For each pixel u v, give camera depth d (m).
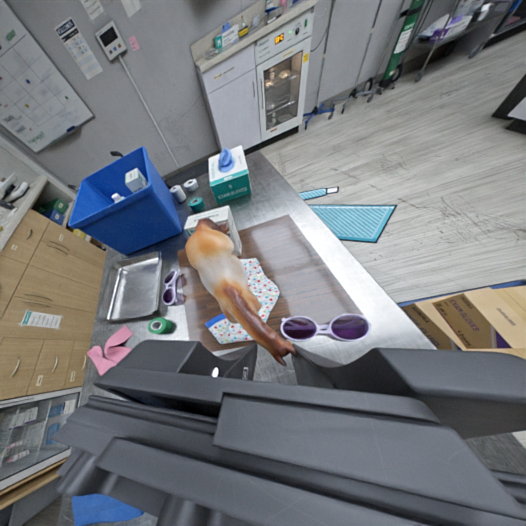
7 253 1.181
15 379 0.999
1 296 1.074
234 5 1.461
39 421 1.039
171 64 1.698
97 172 0.571
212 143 2.365
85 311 1.551
